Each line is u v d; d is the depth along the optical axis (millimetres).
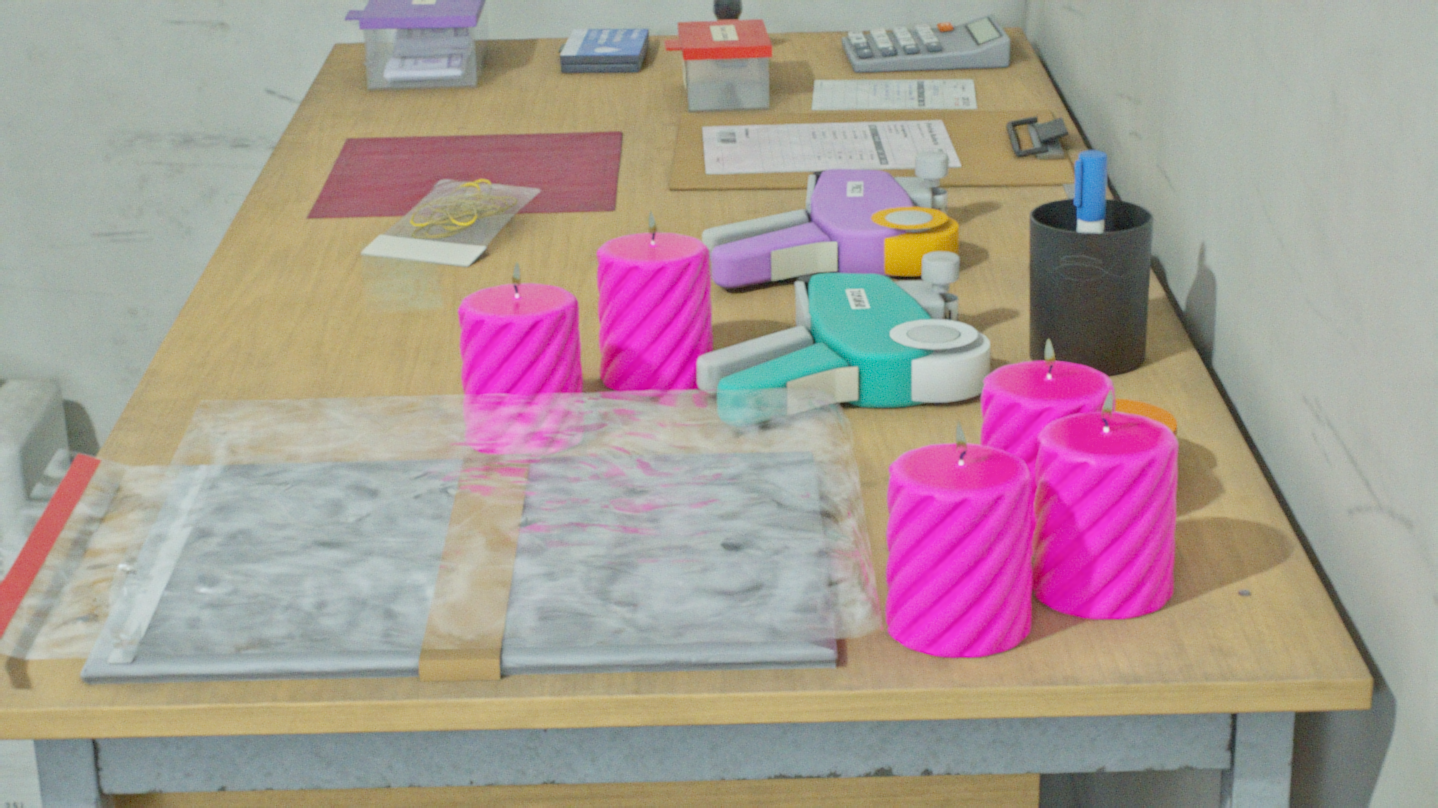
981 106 2313
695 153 2171
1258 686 1258
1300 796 1492
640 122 2287
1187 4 1787
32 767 2739
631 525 1425
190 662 1279
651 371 1636
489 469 1503
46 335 2829
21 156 2756
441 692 1265
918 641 1291
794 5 2703
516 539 1407
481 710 1260
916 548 1278
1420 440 1220
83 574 1373
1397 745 1274
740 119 2273
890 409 1612
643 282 1615
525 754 1307
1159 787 1976
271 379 1688
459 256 1916
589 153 2188
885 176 1969
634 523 1427
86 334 2829
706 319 1651
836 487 1497
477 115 2323
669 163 2158
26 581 1351
